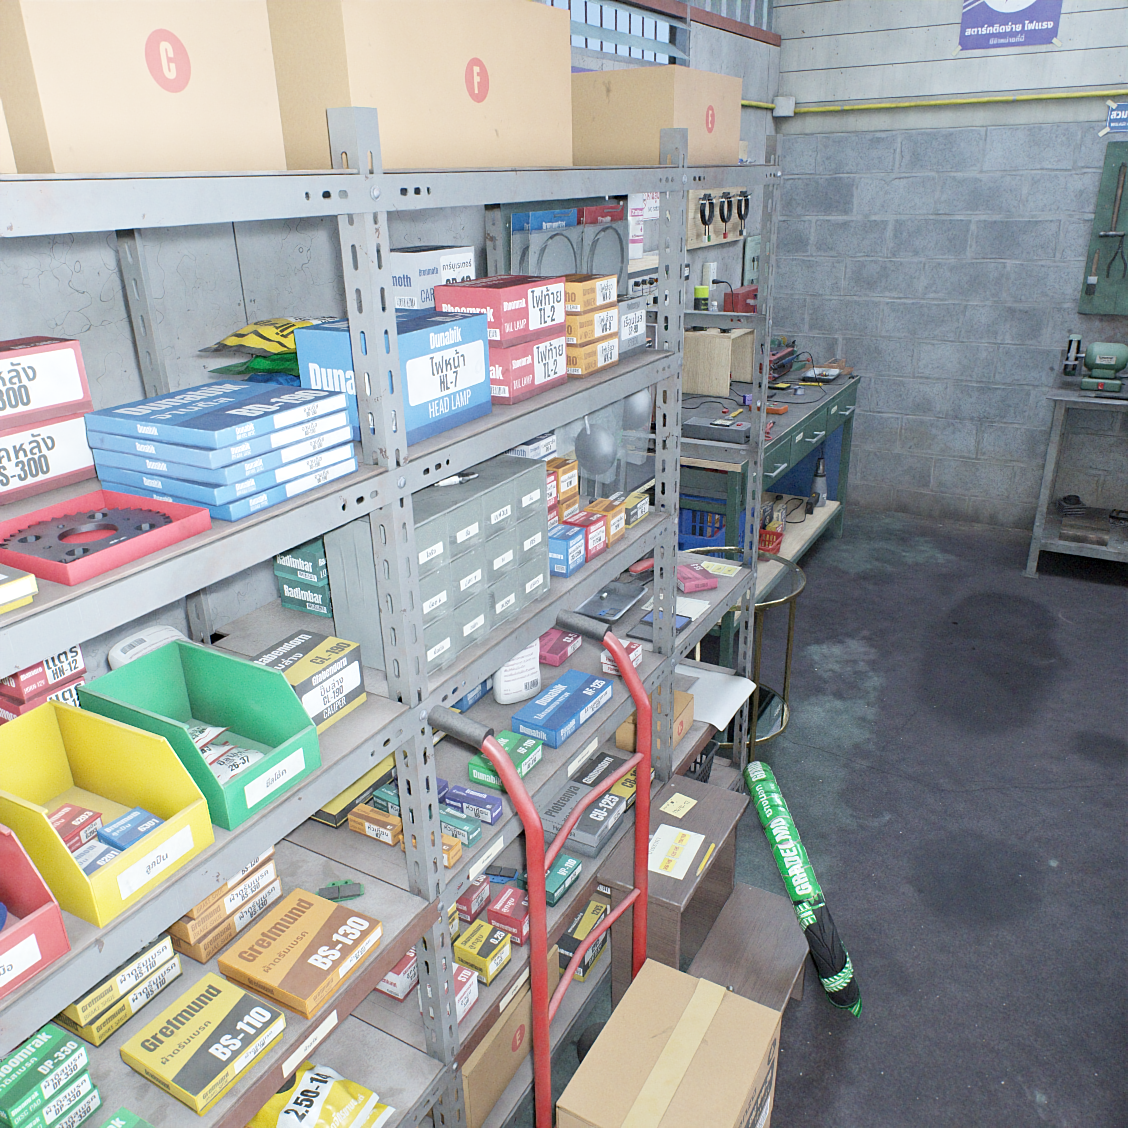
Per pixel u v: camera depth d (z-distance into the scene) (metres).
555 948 2.034
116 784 1.125
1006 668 3.688
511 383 1.498
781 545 4.394
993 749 3.181
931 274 4.874
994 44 4.417
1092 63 4.261
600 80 1.916
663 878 1.917
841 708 3.446
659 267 1.884
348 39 1.089
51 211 0.774
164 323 1.997
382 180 1.102
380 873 1.531
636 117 1.907
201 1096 1.125
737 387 4.530
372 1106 1.468
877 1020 2.184
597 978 2.171
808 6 4.750
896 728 3.314
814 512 4.803
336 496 1.126
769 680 3.648
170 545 0.960
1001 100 4.451
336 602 1.431
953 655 3.796
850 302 5.121
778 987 1.967
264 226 2.182
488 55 1.300
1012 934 2.417
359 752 1.248
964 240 4.747
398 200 1.132
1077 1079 2.031
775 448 3.666
